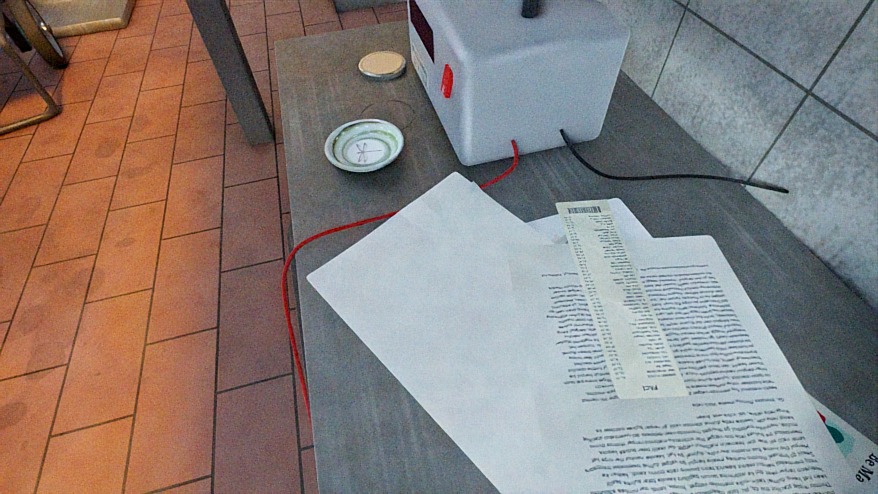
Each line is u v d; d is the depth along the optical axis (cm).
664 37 62.1
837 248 45.7
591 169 51.0
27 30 102.8
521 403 36.2
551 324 40.5
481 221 48.7
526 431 34.8
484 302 42.2
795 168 48.1
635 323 40.2
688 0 56.7
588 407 35.7
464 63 43.2
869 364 37.4
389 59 69.7
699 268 43.9
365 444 34.9
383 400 37.1
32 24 102.9
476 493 32.5
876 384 36.3
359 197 52.2
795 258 44.4
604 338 39.4
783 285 42.5
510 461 33.6
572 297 42.2
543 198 50.9
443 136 58.7
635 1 66.0
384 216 49.5
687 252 45.2
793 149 47.9
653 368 37.5
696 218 48.2
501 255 45.7
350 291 43.9
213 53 75.9
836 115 43.0
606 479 32.6
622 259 44.7
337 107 63.7
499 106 47.4
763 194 52.6
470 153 51.3
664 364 37.7
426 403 36.7
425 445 34.7
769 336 39.1
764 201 52.7
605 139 57.0
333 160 52.9
